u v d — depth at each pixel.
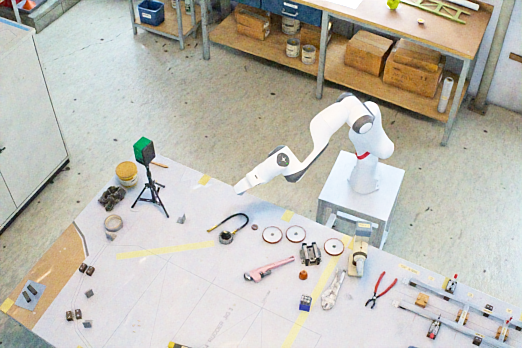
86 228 2.974
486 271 3.705
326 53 4.831
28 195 3.942
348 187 3.281
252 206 3.087
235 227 2.997
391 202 3.214
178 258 2.867
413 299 2.726
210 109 4.685
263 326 2.632
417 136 4.518
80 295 2.712
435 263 3.750
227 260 2.865
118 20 5.533
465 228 3.937
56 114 3.916
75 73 4.994
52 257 2.849
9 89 3.408
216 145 4.424
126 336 2.580
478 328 2.616
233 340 2.583
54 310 2.652
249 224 3.010
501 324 2.626
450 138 4.511
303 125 4.576
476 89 4.795
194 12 5.122
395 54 4.371
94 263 2.835
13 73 3.389
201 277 2.799
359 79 4.616
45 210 3.994
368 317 2.664
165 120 4.598
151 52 5.182
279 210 3.072
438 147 4.444
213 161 4.317
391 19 4.029
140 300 2.706
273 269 2.835
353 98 2.757
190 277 2.797
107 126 4.552
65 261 2.836
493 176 4.255
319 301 2.720
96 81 4.918
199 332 2.606
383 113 4.683
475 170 4.293
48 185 4.145
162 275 2.801
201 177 3.213
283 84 4.896
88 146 4.407
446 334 2.600
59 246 2.895
